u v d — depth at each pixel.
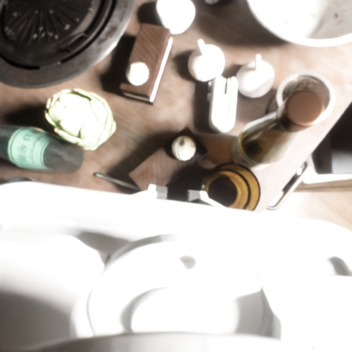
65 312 0.064
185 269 0.069
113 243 0.087
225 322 0.076
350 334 0.066
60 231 0.090
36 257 0.059
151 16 0.404
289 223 0.121
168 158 0.337
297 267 0.088
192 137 0.337
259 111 0.369
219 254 0.067
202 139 0.377
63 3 0.422
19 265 0.059
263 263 0.088
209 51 0.343
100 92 0.406
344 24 0.317
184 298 0.069
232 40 0.383
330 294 0.072
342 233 0.117
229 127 0.348
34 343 0.069
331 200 1.009
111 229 0.095
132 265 0.068
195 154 0.334
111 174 0.392
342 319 0.065
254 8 0.298
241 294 0.071
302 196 1.026
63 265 0.060
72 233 0.089
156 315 0.072
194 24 0.393
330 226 0.124
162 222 0.103
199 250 0.066
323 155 0.842
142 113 0.393
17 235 0.064
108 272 0.069
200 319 0.072
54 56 0.420
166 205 0.121
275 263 0.089
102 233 0.092
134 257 0.067
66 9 0.421
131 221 0.100
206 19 0.391
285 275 0.079
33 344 0.069
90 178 0.396
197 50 0.354
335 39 0.283
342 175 0.873
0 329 0.068
